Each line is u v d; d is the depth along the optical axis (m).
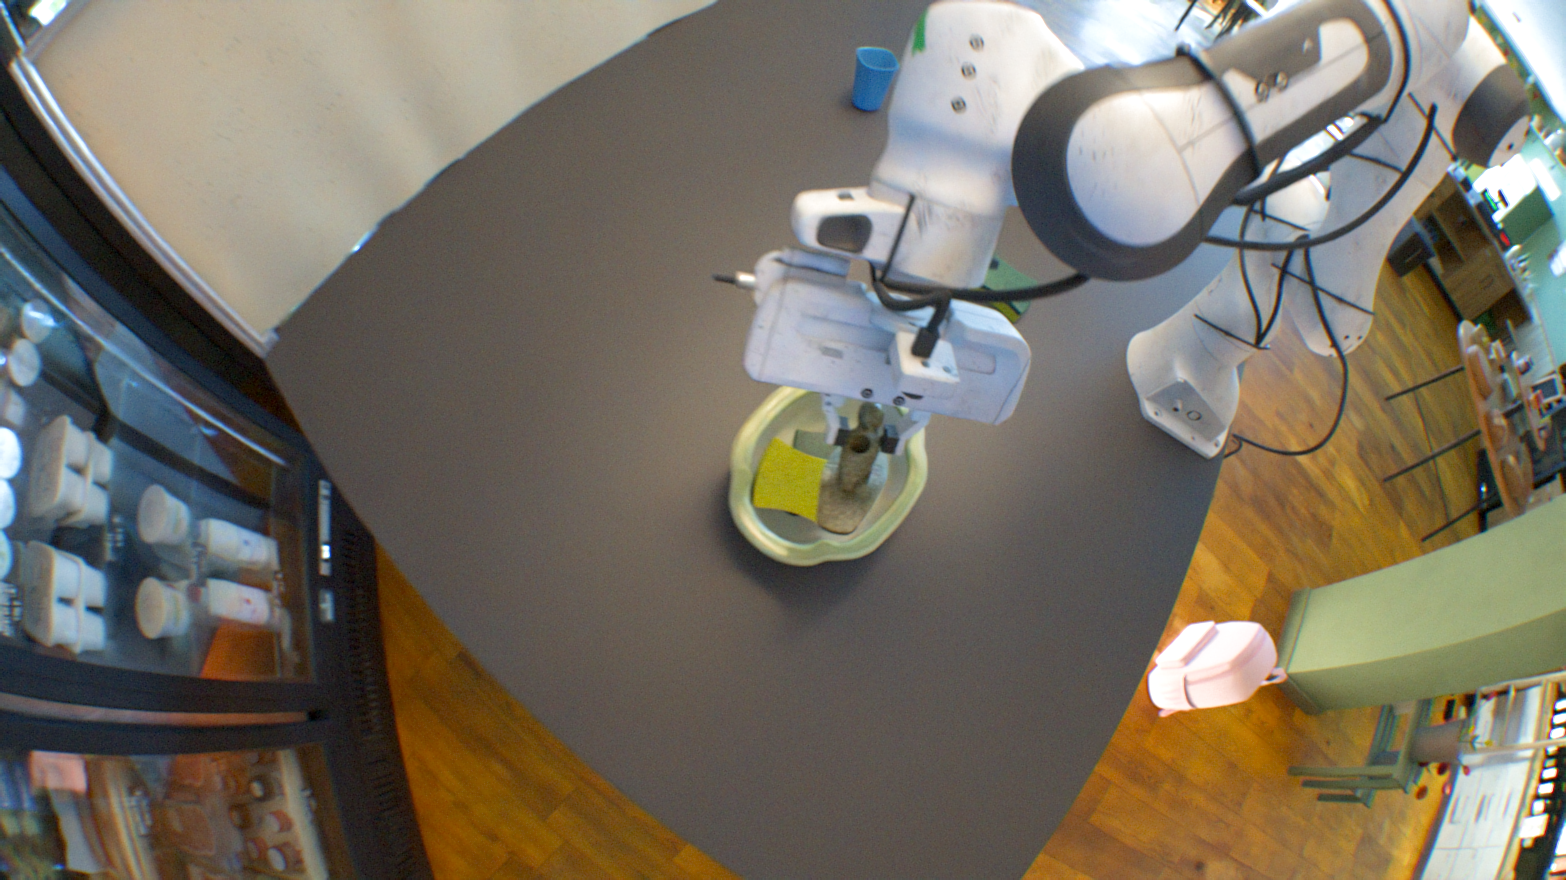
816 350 0.387
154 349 0.556
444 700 1.214
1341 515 1.690
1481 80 0.116
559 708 0.523
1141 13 3.244
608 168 0.800
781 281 0.371
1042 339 0.756
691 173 0.808
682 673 0.554
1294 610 1.468
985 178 0.308
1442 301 2.718
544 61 0.801
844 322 0.379
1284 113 0.167
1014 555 0.635
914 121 0.302
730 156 0.828
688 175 0.806
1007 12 0.257
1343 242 0.366
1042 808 0.515
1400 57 0.138
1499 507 1.609
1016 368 0.387
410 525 0.575
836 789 0.518
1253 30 0.160
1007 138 0.293
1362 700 1.060
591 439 0.641
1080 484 0.678
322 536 1.055
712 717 0.538
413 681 1.218
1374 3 0.131
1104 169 0.199
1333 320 0.396
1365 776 0.959
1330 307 0.396
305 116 0.503
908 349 0.331
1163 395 0.705
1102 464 0.692
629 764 0.509
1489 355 1.238
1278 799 1.207
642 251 0.745
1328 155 0.203
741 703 0.547
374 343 0.656
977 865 0.486
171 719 0.444
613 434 0.646
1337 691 1.149
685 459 0.643
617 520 0.609
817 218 0.328
